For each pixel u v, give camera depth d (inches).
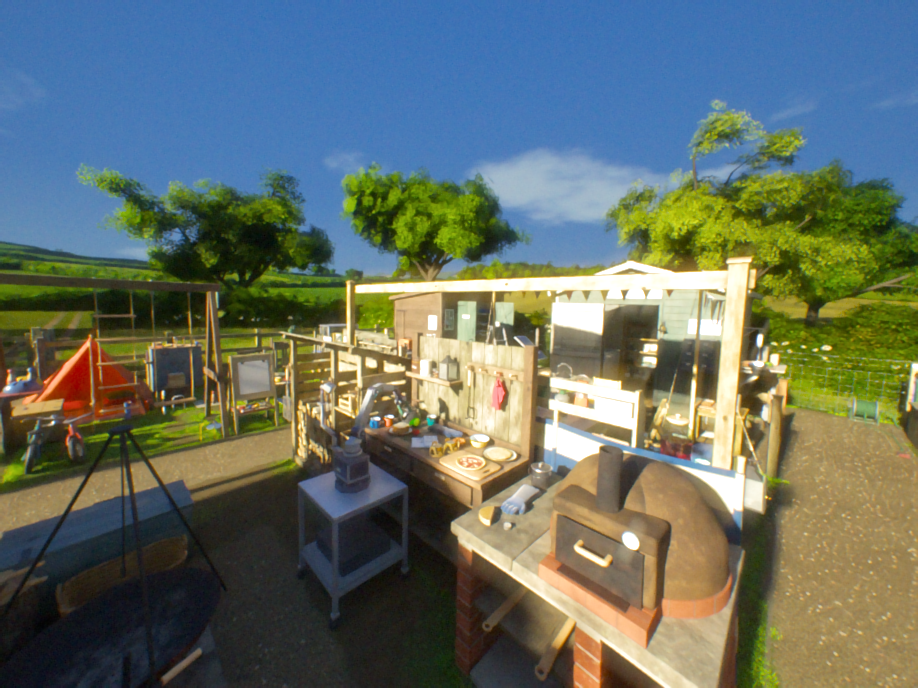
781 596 96.21
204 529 115.93
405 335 435.70
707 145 418.88
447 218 780.20
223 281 800.09
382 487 92.72
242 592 91.68
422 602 89.02
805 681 76.21
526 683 70.03
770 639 84.14
